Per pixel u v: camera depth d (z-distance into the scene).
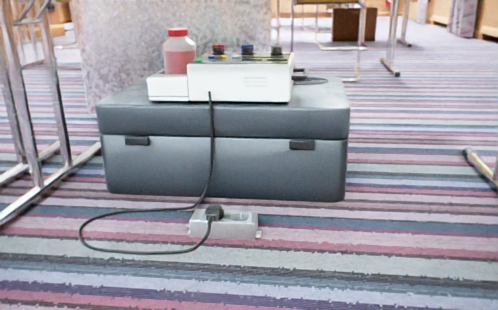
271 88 1.030
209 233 0.881
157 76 1.072
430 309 0.729
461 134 1.584
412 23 6.383
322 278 0.811
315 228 0.981
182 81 1.050
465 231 0.959
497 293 0.764
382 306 0.738
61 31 5.378
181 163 1.104
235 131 1.057
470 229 0.966
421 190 1.155
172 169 1.113
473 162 1.276
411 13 7.307
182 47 1.168
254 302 0.752
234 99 1.050
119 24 1.642
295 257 0.876
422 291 0.772
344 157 1.056
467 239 0.928
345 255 0.880
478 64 2.982
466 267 0.836
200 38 1.674
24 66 3.070
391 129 1.653
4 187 1.214
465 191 1.145
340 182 1.075
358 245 0.913
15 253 0.905
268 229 0.980
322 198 1.092
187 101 1.092
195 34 1.666
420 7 6.079
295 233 0.962
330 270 0.834
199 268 0.847
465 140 1.522
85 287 0.798
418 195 1.127
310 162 1.062
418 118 1.785
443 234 0.948
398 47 3.883
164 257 0.883
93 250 0.911
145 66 1.696
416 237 0.939
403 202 1.092
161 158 1.106
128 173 1.132
